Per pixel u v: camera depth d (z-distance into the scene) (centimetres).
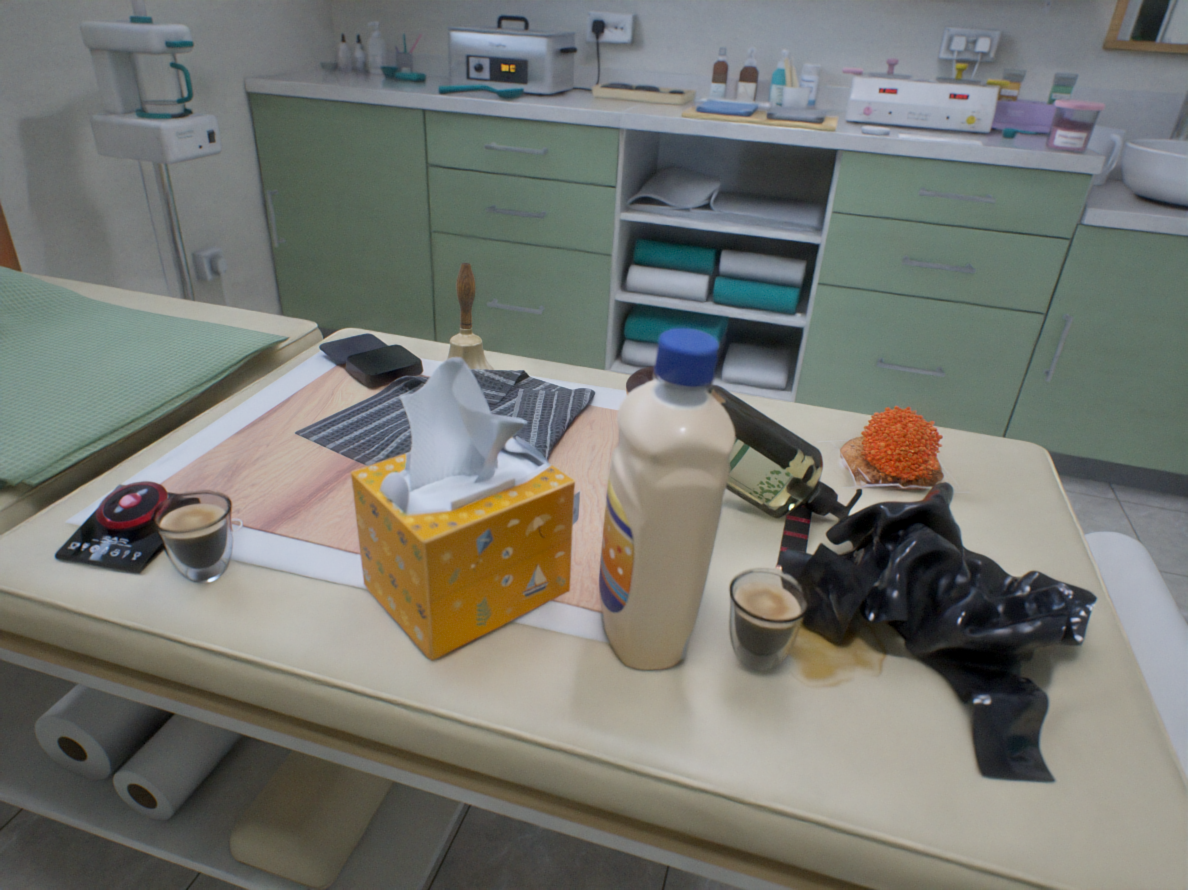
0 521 80.8
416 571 60.8
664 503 55.6
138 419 94.3
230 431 95.3
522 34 234.2
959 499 90.8
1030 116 220.4
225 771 104.7
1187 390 208.6
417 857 95.7
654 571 58.8
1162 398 211.2
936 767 58.2
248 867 93.5
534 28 262.9
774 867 58.5
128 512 74.9
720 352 269.6
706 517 56.9
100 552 73.3
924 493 91.5
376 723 62.8
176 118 177.6
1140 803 56.4
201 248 240.3
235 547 76.0
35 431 88.6
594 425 100.8
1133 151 204.4
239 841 90.5
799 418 106.7
